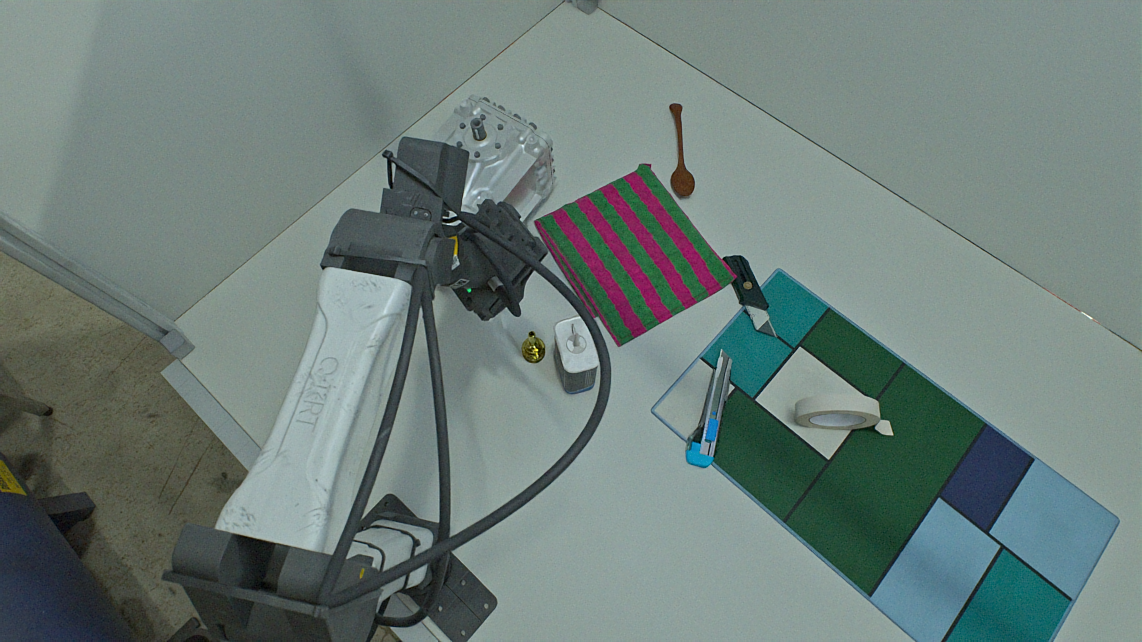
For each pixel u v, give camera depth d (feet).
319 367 1.266
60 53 1.866
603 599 2.447
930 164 2.901
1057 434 2.679
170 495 5.550
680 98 3.420
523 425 2.721
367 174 3.246
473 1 3.117
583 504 2.589
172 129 2.307
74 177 2.138
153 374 5.996
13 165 1.962
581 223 3.056
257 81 2.457
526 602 2.446
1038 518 2.540
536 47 3.577
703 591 2.454
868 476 2.614
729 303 2.937
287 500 1.147
